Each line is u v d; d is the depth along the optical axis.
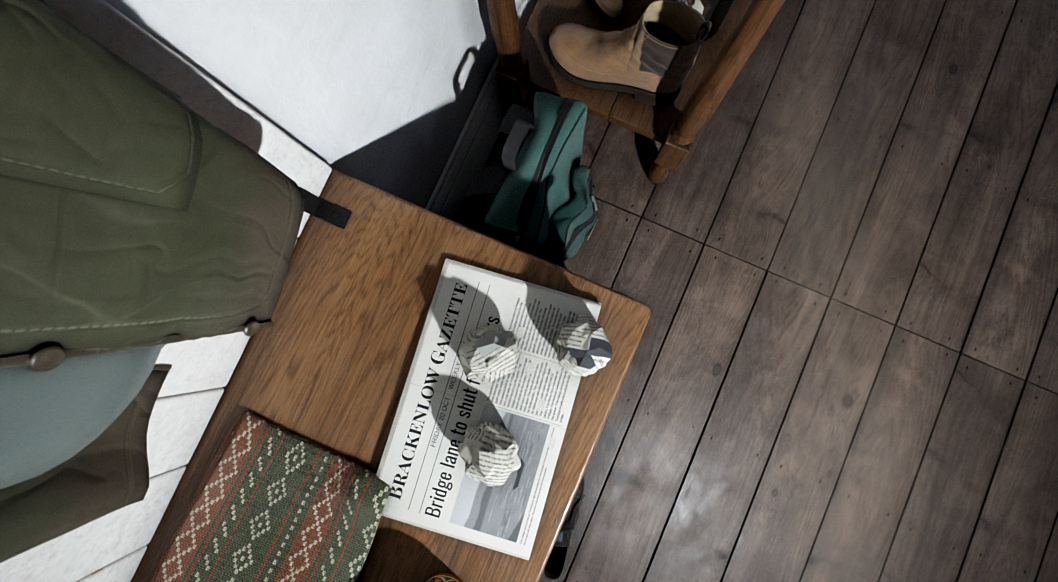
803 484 0.902
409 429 0.449
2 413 0.185
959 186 0.952
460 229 0.476
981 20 0.982
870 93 0.969
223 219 0.264
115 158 0.194
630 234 0.943
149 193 0.211
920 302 0.932
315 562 0.439
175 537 0.440
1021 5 0.985
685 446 0.908
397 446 0.448
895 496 0.900
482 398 0.452
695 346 0.924
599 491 0.901
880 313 0.930
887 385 0.918
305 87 0.410
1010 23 0.982
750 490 0.901
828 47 0.977
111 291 0.206
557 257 0.802
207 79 0.306
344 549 0.439
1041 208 0.948
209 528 0.441
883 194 0.951
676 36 0.701
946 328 0.928
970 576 0.888
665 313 0.930
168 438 0.410
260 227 0.293
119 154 0.195
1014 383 0.919
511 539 0.440
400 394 0.462
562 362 0.421
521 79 0.772
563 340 0.420
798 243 0.942
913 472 0.904
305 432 0.459
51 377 0.198
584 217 0.776
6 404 0.185
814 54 0.976
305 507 0.444
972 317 0.934
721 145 0.959
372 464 0.456
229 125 0.336
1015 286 0.935
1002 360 0.922
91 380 0.216
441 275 0.466
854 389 0.918
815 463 0.906
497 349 0.413
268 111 0.382
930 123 0.963
